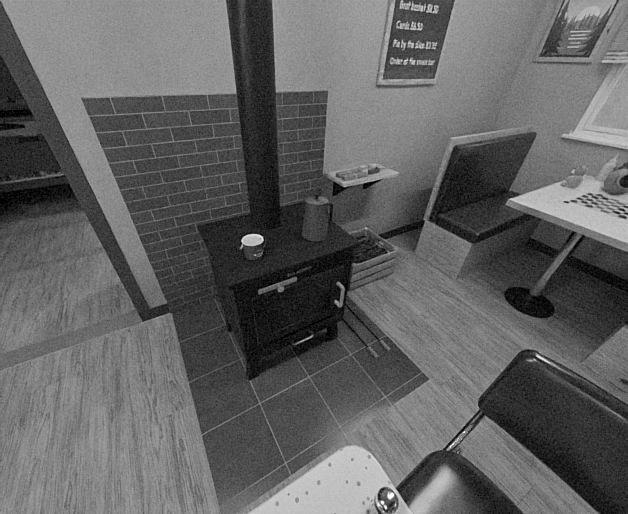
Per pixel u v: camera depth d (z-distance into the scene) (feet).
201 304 6.396
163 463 3.917
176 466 3.892
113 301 6.431
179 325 5.886
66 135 3.744
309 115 5.248
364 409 4.569
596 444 2.026
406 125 6.758
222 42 4.054
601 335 5.971
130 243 4.948
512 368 2.410
